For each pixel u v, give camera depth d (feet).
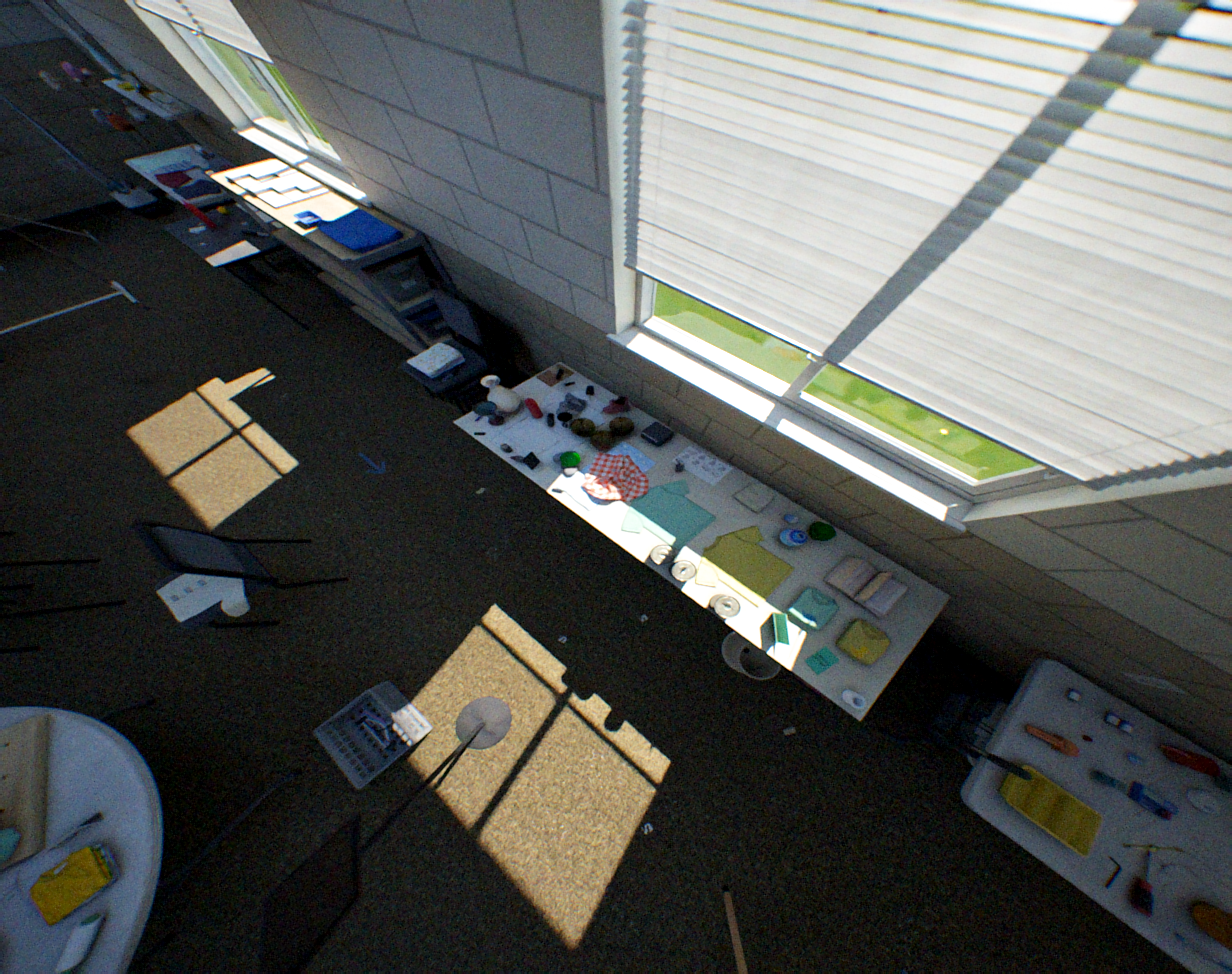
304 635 6.525
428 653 6.428
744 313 3.293
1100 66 1.322
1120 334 1.866
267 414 8.766
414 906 4.979
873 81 1.698
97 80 10.666
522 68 2.582
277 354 9.681
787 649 4.500
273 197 6.320
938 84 1.572
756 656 6.427
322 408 8.880
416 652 6.432
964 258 2.020
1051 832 3.640
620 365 5.478
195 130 9.570
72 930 3.301
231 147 8.787
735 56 1.894
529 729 5.938
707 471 5.658
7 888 3.416
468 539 7.411
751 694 6.229
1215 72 1.192
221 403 8.893
